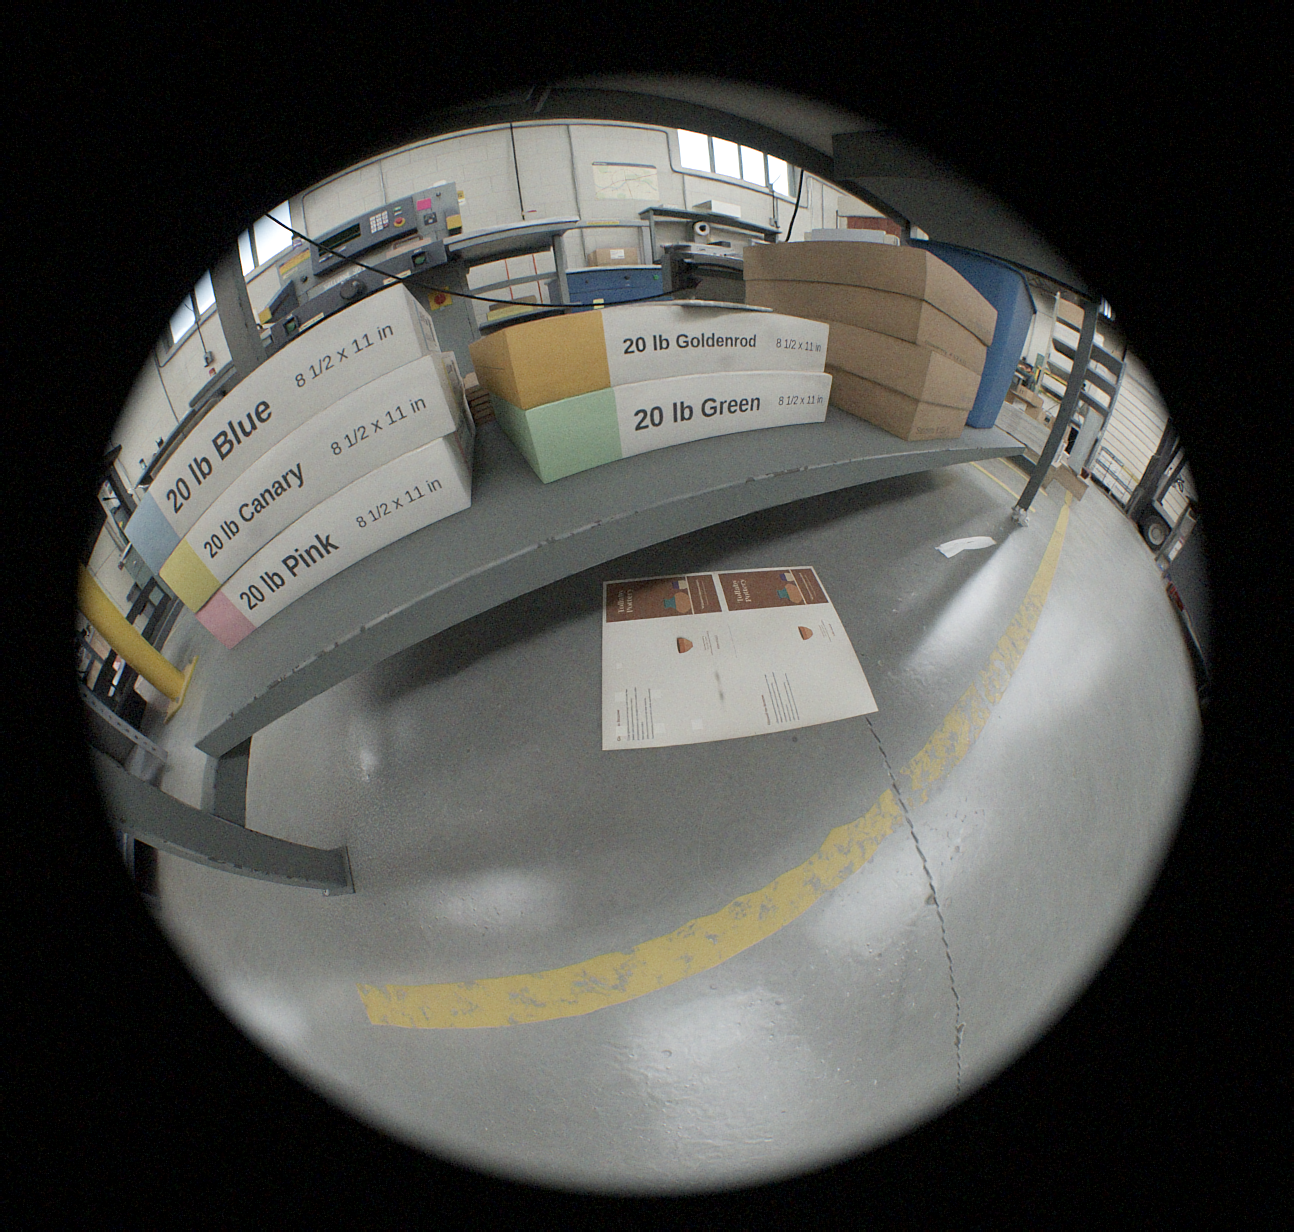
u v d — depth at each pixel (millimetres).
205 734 95
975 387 224
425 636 163
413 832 245
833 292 204
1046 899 100
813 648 342
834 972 150
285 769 271
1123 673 206
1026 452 737
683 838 244
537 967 175
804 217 1434
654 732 301
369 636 143
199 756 253
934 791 229
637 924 201
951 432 280
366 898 193
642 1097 86
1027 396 924
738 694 318
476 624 399
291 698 133
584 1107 74
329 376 92
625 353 157
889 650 331
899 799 234
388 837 239
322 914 166
